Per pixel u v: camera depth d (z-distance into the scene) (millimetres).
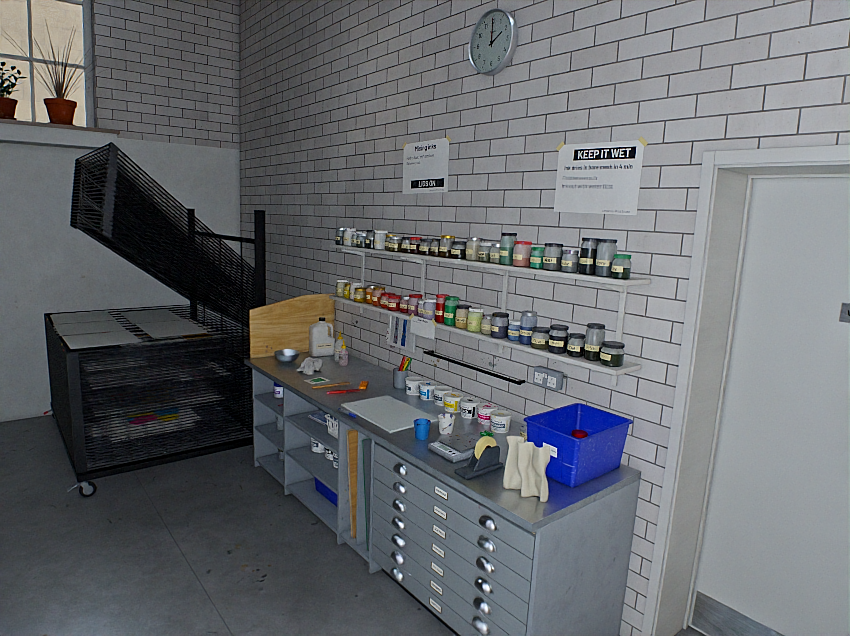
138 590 2600
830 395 2005
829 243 1972
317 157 4224
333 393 3157
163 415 3674
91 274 4790
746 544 2279
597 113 2334
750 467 2248
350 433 2967
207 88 5140
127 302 5010
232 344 4142
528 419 2279
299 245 4567
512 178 2732
